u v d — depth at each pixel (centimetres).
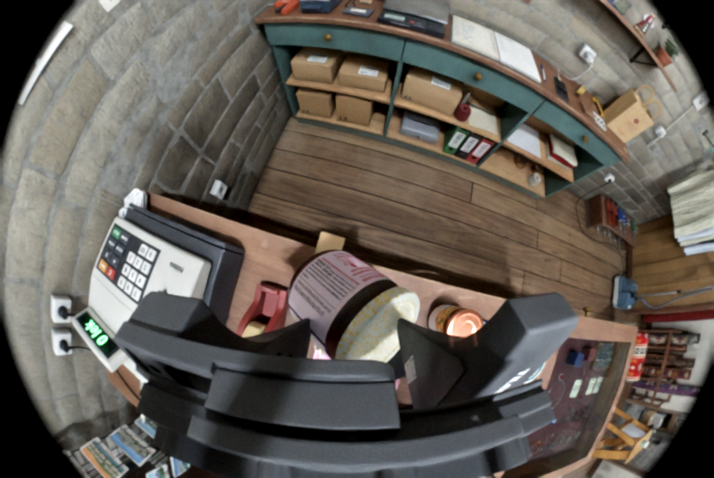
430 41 67.1
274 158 149.3
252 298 43.9
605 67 51.1
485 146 123.9
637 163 83.9
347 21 66.3
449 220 146.0
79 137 24.9
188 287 30.2
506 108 109.0
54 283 22.2
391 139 149.4
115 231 30.9
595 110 67.9
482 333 5.3
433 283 46.2
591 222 146.3
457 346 6.6
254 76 95.8
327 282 14.9
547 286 140.1
